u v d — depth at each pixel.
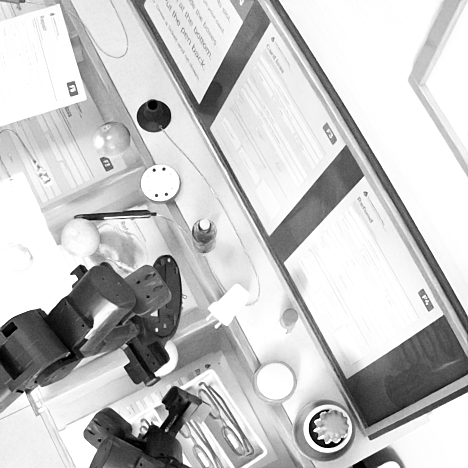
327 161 1.227
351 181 1.196
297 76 1.220
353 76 1.088
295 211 1.343
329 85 1.170
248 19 1.276
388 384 1.276
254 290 1.438
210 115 1.469
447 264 1.077
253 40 1.284
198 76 1.458
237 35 1.316
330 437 1.244
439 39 0.805
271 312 1.428
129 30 1.569
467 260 1.013
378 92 1.038
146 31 1.545
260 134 1.354
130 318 1.046
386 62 0.977
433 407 1.196
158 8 1.499
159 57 1.535
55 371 0.897
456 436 1.335
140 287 1.002
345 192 1.216
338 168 1.212
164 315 1.144
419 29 0.863
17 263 1.408
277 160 1.337
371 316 1.258
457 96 0.842
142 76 1.543
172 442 1.099
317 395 1.391
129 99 1.529
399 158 1.072
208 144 1.487
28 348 0.888
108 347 1.018
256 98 1.330
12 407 2.213
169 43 1.507
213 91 1.434
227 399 1.378
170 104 1.528
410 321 1.181
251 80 1.325
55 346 0.899
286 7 1.194
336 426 1.246
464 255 1.015
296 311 1.331
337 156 1.204
